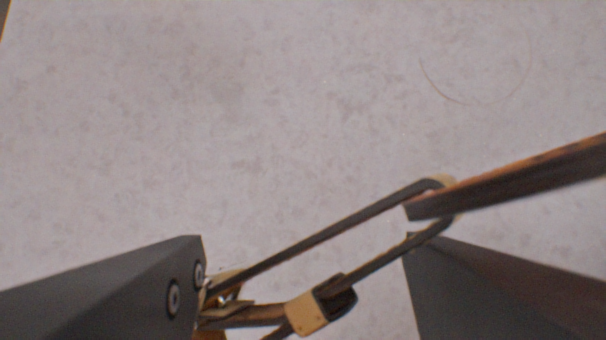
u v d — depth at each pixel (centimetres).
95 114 24.1
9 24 24.6
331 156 23.7
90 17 24.5
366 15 24.2
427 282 9.5
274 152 23.8
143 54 24.3
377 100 23.9
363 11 24.3
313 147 23.7
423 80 23.9
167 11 24.5
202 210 23.6
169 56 24.3
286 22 24.3
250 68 24.1
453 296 7.8
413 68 24.0
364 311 23.0
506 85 23.8
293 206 23.5
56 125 24.1
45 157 24.0
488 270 7.0
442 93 23.8
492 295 6.2
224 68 24.2
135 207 23.7
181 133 23.9
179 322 9.2
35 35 24.5
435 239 10.0
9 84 24.3
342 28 24.2
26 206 23.8
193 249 10.5
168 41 24.3
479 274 6.7
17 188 23.9
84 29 24.5
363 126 23.8
